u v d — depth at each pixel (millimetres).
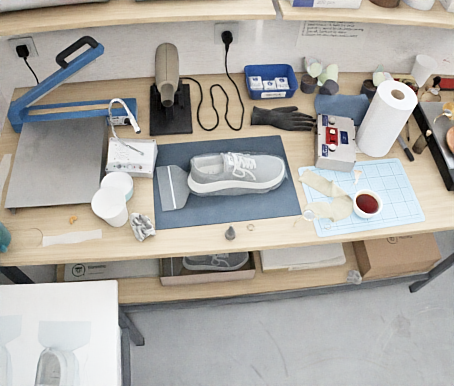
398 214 1158
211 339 1790
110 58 1321
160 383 1667
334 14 1023
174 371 1700
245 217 1123
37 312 1052
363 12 1043
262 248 1095
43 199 1046
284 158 1243
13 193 1049
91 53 1039
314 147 1279
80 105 1242
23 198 1043
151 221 1101
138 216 1070
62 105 1239
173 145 1244
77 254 1032
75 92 1352
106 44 1268
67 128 1184
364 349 1797
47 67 1308
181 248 1064
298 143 1283
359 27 1312
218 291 1675
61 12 966
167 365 1712
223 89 1386
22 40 1179
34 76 1332
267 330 1828
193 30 1269
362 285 1743
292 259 1722
